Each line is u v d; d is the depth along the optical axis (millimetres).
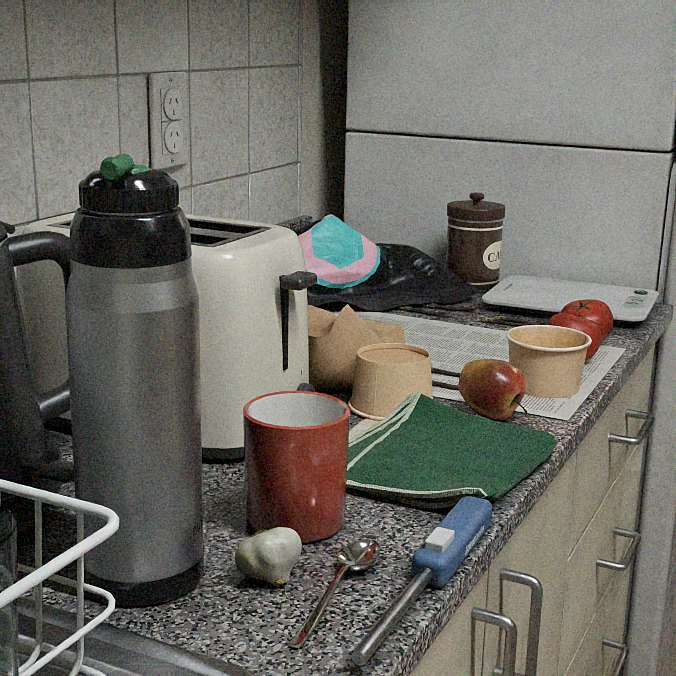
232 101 1516
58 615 695
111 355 661
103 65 1254
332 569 767
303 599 727
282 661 657
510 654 863
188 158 1439
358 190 1717
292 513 791
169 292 663
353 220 1734
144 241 648
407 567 772
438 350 1277
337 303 1483
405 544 806
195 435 707
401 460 914
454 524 786
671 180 1507
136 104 1321
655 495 1620
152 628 689
